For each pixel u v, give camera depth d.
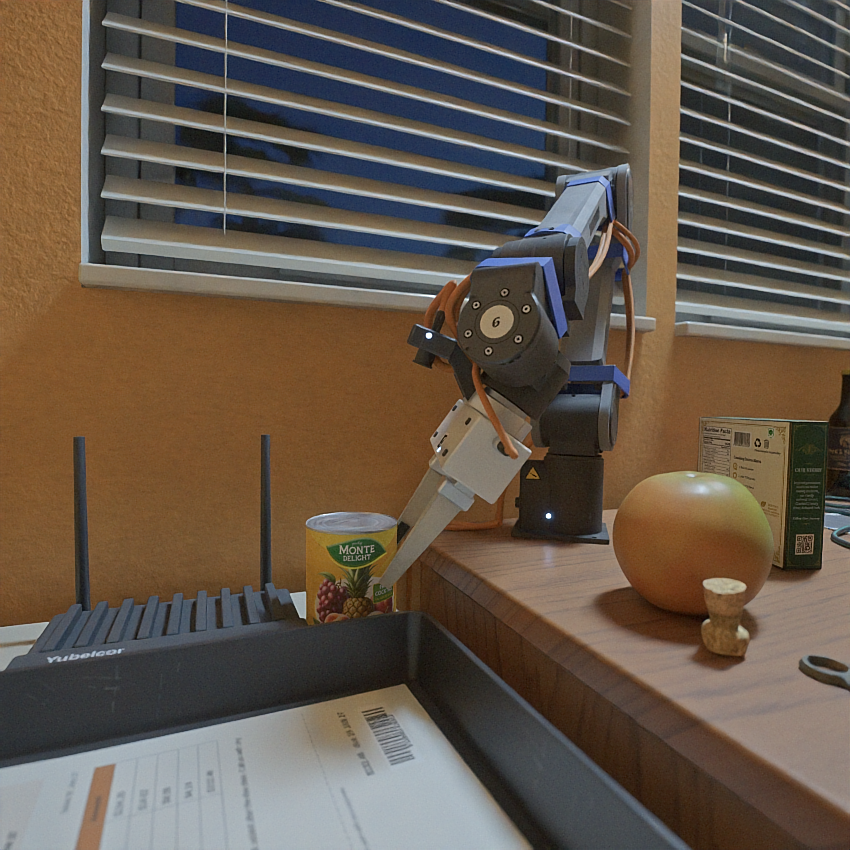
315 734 0.304
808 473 0.443
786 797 0.196
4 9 0.466
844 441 0.779
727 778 0.219
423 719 0.320
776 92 0.906
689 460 0.825
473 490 0.372
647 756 0.280
